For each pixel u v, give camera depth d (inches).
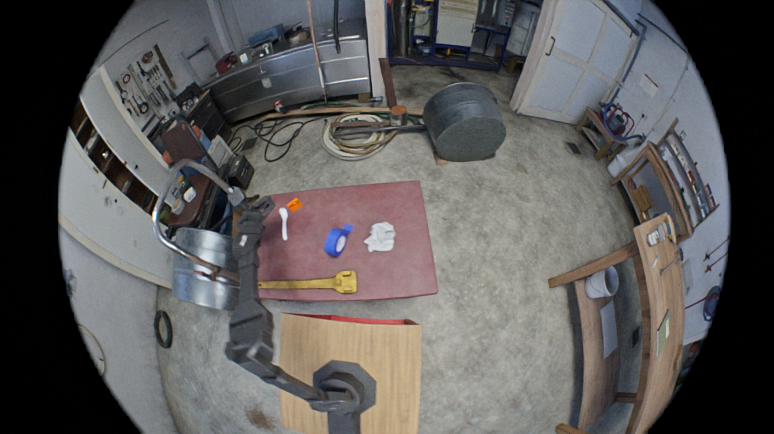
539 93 70.79
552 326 40.20
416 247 27.26
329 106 79.15
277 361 37.77
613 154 67.43
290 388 10.51
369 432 15.26
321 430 14.90
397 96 86.93
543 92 69.85
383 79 67.40
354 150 64.82
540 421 25.46
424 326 43.43
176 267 25.09
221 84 57.54
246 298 12.37
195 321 39.33
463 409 32.09
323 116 79.62
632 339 29.40
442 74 100.68
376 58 61.28
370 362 20.36
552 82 63.77
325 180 63.62
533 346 38.36
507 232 54.32
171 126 44.71
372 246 26.97
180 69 45.27
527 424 26.06
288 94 73.44
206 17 43.24
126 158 19.37
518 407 29.92
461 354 39.60
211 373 31.78
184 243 27.14
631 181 53.38
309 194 31.51
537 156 69.45
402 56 100.36
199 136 45.48
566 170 66.56
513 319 42.68
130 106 22.12
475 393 34.09
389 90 71.28
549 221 55.62
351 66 67.43
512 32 86.73
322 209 30.17
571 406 25.05
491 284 47.57
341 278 24.63
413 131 74.15
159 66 29.91
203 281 26.82
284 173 65.72
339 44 56.98
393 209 30.02
